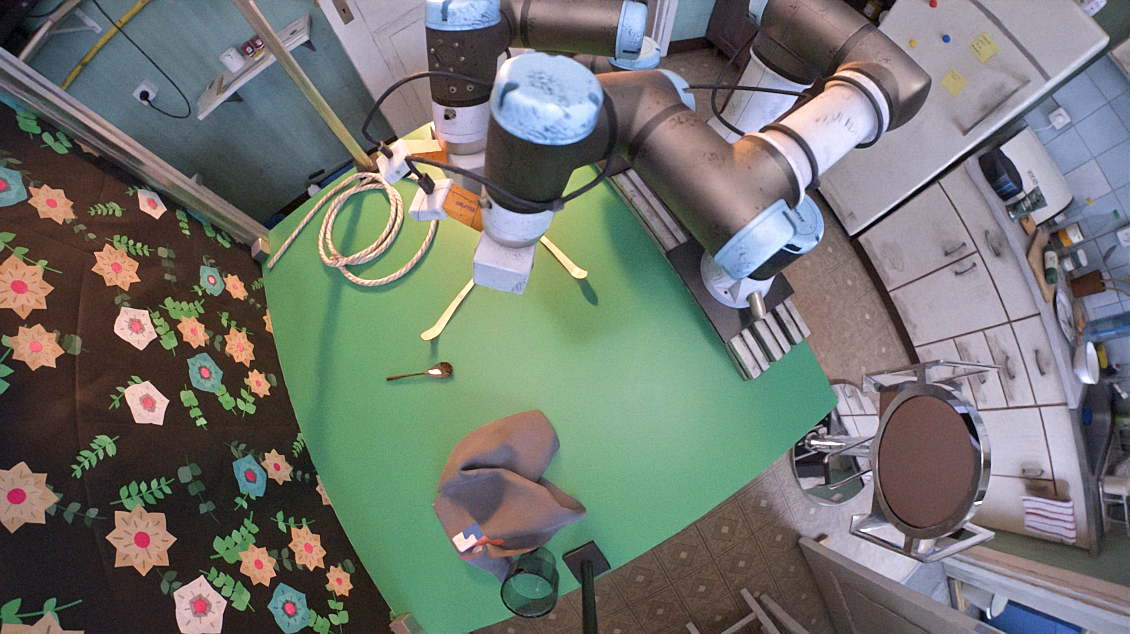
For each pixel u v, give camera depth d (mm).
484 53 225
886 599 632
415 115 1246
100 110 390
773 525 1201
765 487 1240
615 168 608
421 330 589
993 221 666
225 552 251
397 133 1250
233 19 544
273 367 547
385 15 777
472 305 599
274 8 614
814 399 558
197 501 252
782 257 390
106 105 398
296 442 516
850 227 1360
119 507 145
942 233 907
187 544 205
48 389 107
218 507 280
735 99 313
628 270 612
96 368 172
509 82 151
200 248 426
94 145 181
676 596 1142
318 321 594
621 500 527
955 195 782
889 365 1344
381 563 493
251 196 1226
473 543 480
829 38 177
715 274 520
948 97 607
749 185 183
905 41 628
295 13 681
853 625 877
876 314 1403
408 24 875
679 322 591
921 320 1167
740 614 1107
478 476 486
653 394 565
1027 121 547
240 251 556
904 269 1173
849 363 1351
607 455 543
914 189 933
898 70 152
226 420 370
